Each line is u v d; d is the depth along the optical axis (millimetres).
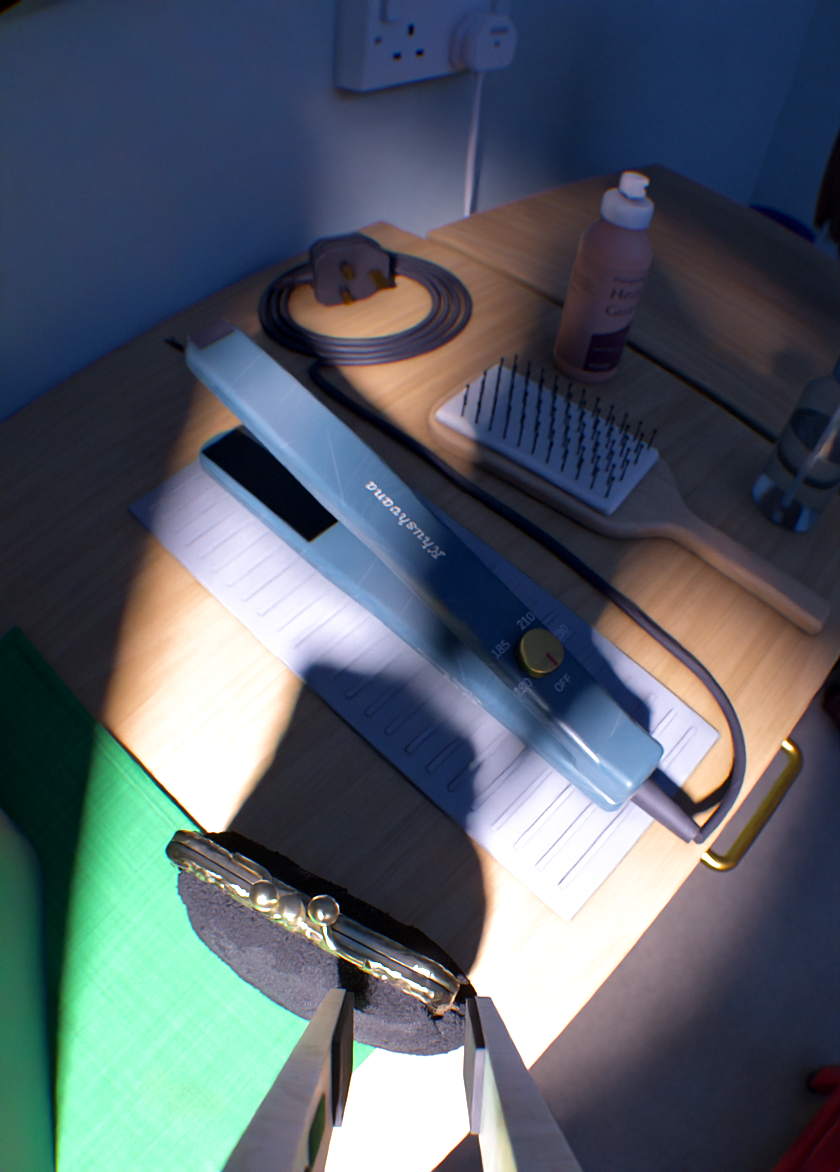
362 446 302
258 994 269
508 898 301
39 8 190
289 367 423
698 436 435
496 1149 117
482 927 295
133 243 383
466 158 547
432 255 499
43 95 243
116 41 246
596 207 574
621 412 435
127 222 366
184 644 333
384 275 449
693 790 331
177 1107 244
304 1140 101
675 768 331
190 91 315
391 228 515
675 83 639
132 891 279
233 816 302
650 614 370
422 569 293
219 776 308
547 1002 284
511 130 552
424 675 337
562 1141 103
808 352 506
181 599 343
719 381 466
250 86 343
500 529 382
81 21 217
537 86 520
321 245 422
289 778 312
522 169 611
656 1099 957
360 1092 260
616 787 293
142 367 415
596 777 298
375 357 426
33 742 300
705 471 422
